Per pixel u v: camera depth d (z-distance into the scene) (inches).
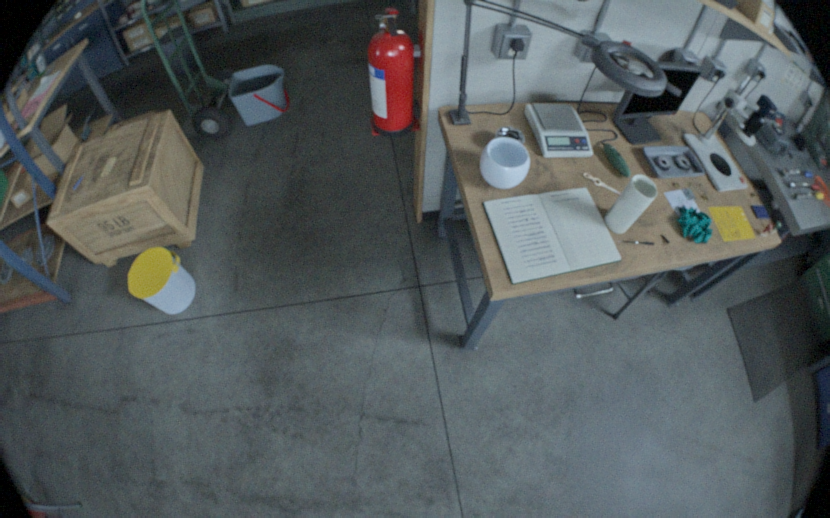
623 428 57.80
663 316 66.95
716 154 45.66
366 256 71.11
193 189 71.08
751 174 74.03
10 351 57.50
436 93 46.07
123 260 69.70
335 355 62.94
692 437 56.33
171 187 62.40
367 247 71.94
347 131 85.35
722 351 63.58
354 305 66.89
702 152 45.59
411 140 84.28
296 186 78.06
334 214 75.05
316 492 53.10
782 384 59.44
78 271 68.21
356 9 113.92
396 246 72.16
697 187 43.44
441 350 63.77
